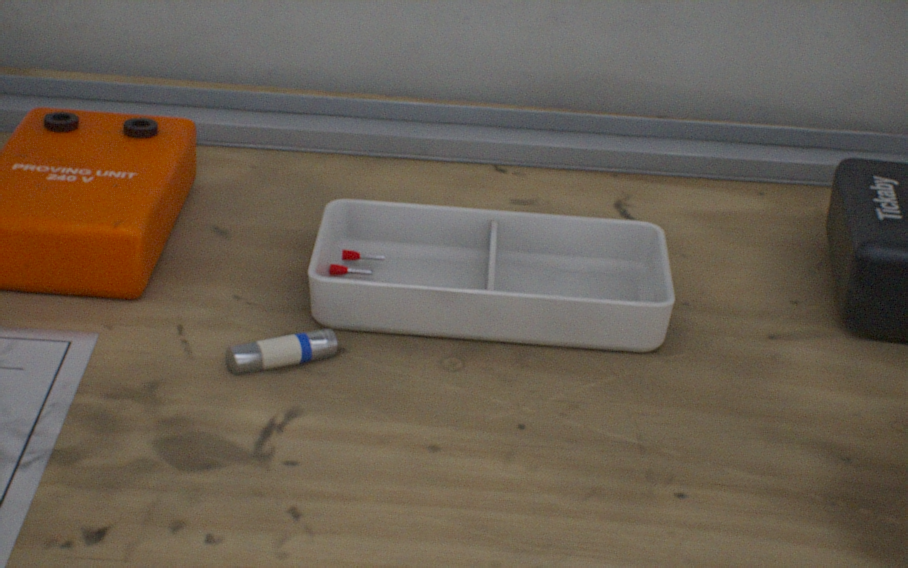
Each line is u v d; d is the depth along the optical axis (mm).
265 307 669
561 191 789
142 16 890
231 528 536
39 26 894
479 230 711
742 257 738
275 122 837
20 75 878
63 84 845
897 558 545
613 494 567
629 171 812
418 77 897
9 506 539
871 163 732
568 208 773
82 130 736
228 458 572
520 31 885
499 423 603
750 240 754
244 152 806
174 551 523
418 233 712
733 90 893
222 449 576
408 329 652
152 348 634
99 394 603
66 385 606
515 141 834
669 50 886
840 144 851
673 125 848
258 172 786
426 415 604
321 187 776
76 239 654
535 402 617
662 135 851
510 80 896
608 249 711
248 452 576
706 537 548
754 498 570
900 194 703
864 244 661
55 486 550
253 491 555
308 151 811
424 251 713
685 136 851
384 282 644
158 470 562
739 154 838
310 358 632
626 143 841
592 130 850
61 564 514
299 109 848
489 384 627
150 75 903
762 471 586
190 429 586
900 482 585
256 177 781
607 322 646
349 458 576
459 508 554
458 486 565
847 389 640
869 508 569
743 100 895
